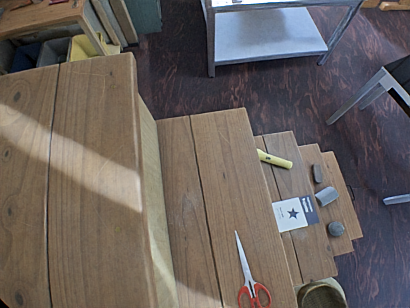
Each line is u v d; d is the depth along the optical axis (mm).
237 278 493
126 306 241
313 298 1009
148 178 443
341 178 1425
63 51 1914
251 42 1924
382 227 1558
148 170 455
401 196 1461
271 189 848
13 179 298
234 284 487
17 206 284
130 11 2000
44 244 266
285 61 2141
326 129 1866
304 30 1990
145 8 2001
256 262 506
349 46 2233
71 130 329
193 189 571
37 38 1879
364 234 1542
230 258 510
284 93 2000
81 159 311
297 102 1965
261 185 576
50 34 1875
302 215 807
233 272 498
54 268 255
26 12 1313
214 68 1932
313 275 730
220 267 502
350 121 1897
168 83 2035
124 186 298
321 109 1940
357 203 1630
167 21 2343
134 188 297
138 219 281
